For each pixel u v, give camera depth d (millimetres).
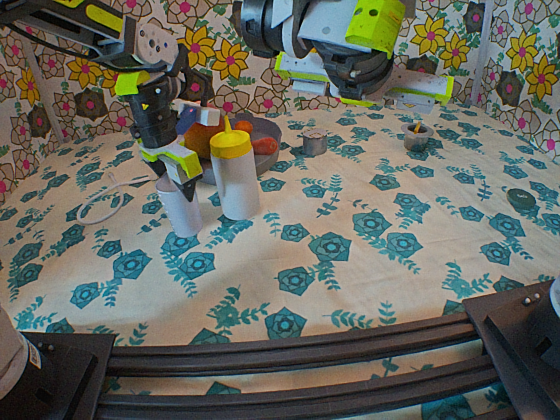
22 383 244
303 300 441
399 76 297
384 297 433
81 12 267
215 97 988
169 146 458
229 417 291
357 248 514
